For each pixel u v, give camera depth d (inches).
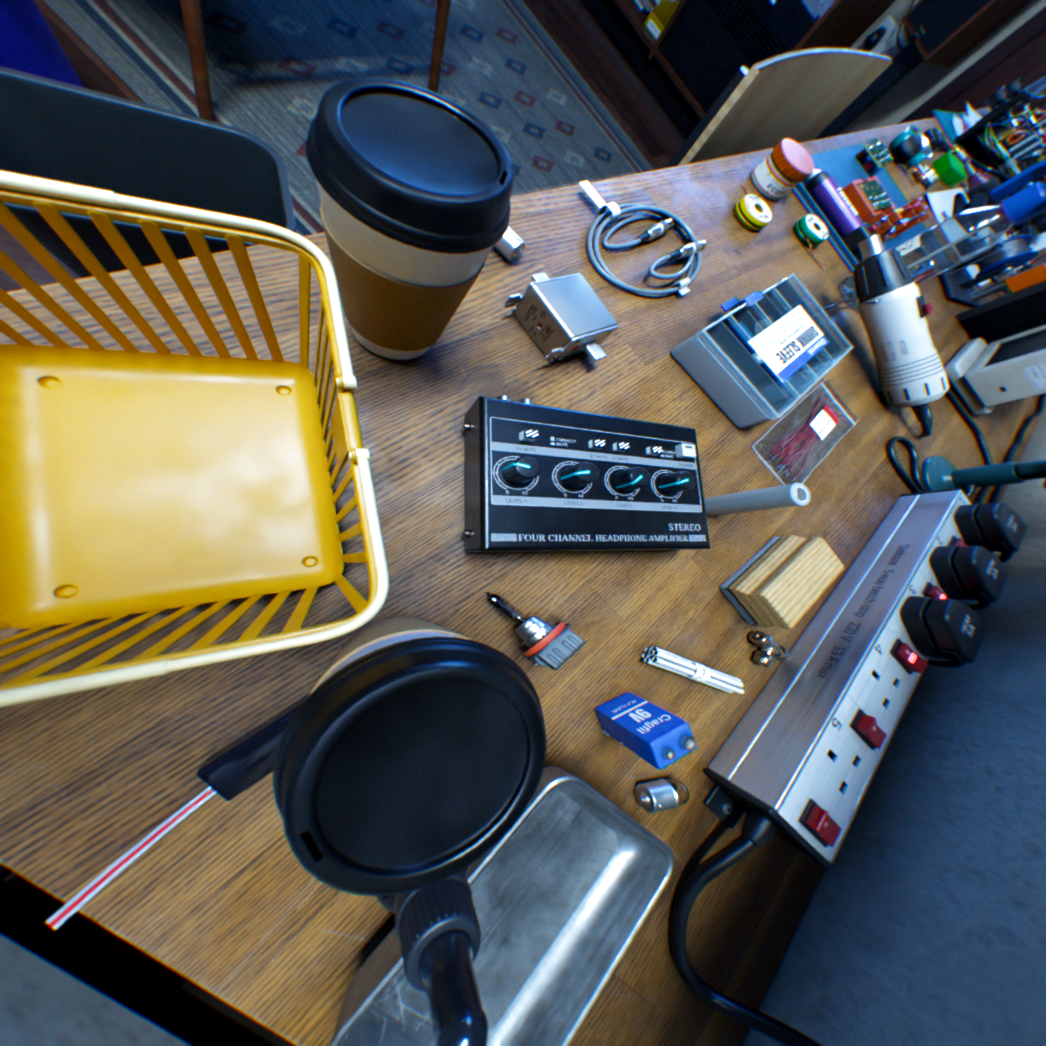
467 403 8.62
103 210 3.99
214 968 5.43
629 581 9.39
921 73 55.66
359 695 3.09
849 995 8.21
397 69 45.50
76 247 4.30
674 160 16.84
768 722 9.43
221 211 26.48
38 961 5.51
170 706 5.78
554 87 55.65
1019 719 10.90
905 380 14.61
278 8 41.01
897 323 13.80
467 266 5.36
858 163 19.35
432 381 8.40
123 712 5.57
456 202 4.31
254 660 6.27
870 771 8.98
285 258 7.69
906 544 12.44
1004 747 10.52
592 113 57.84
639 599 9.40
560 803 7.22
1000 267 20.19
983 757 10.56
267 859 5.87
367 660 3.54
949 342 19.82
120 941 11.40
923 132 24.68
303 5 42.25
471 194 4.39
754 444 12.22
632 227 11.94
